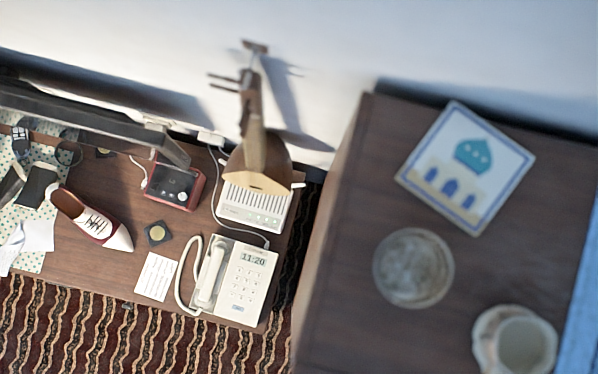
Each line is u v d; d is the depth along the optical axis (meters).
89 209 2.278
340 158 1.375
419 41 0.957
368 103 1.168
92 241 2.361
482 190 1.155
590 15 0.755
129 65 1.569
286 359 2.881
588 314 1.150
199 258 2.371
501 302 1.154
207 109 1.864
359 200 1.160
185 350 2.879
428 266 1.133
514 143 1.159
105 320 2.882
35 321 2.879
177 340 2.880
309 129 1.782
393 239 1.058
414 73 1.103
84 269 2.374
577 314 1.150
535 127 1.241
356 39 1.013
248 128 1.444
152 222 2.383
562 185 1.164
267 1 0.951
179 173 2.225
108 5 1.157
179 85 1.647
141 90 1.833
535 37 0.848
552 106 1.098
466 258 1.157
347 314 1.151
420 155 1.156
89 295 2.886
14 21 1.435
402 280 1.149
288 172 1.915
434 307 1.153
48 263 2.373
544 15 0.782
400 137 1.166
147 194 2.221
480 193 1.154
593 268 1.154
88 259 2.375
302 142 2.004
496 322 1.093
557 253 1.159
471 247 1.158
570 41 0.835
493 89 1.085
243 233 2.384
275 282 2.377
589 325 1.149
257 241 2.383
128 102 2.077
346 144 1.245
